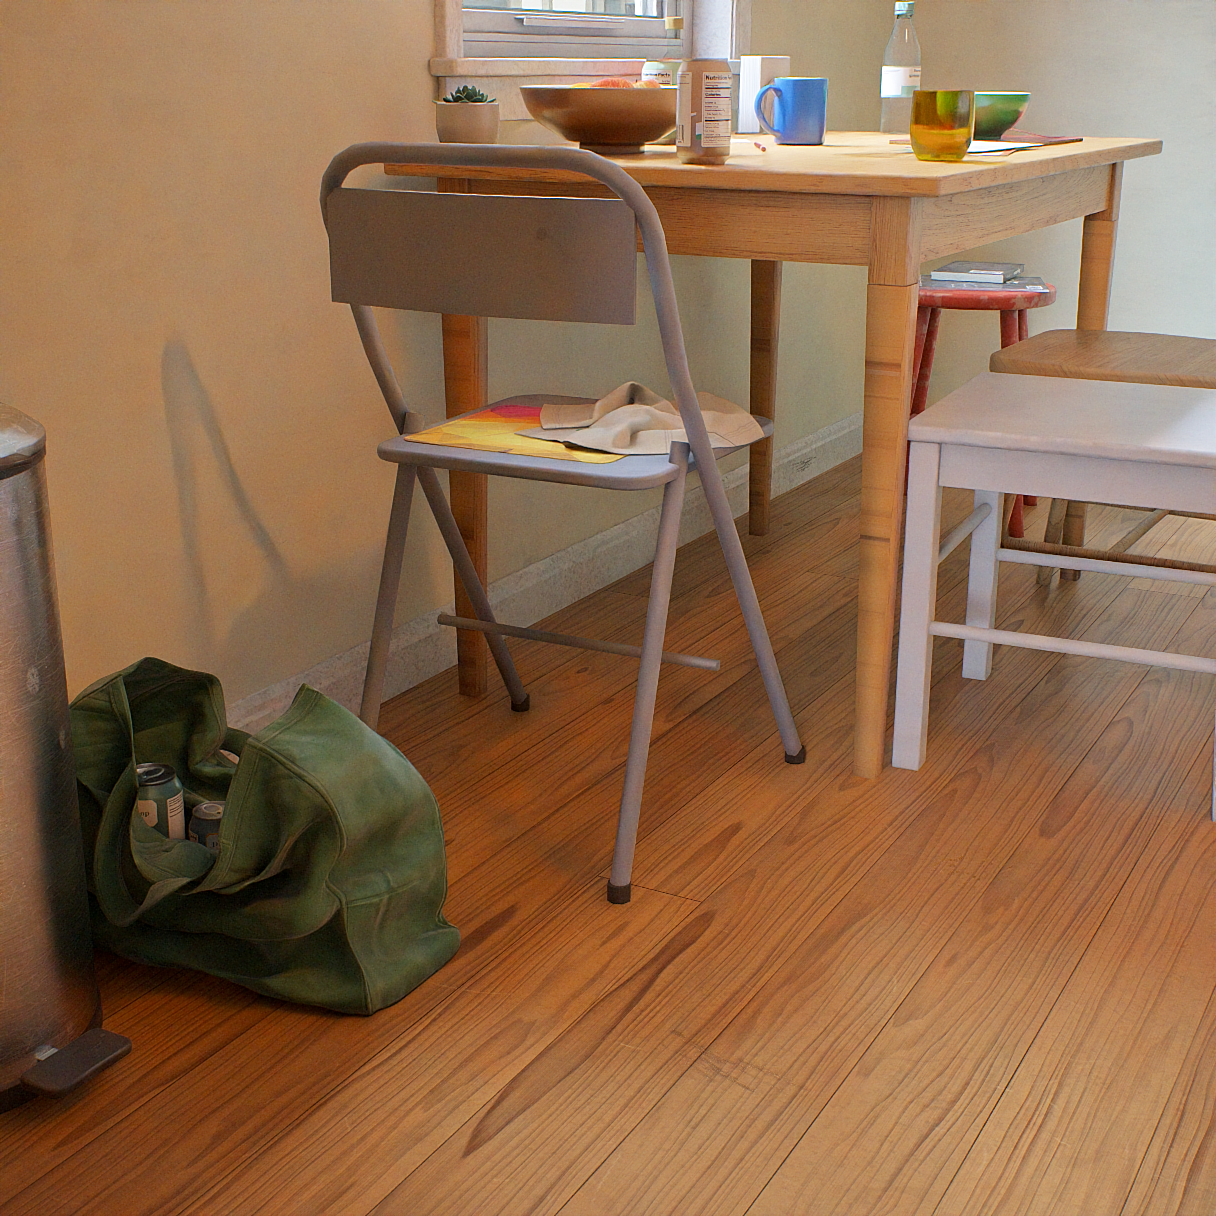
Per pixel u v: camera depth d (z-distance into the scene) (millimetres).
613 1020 1623
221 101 1981
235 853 1588
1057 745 2283
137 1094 1503
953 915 1826
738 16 3106
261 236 2076
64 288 1814
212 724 1875
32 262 1771
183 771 1891
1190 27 3528
